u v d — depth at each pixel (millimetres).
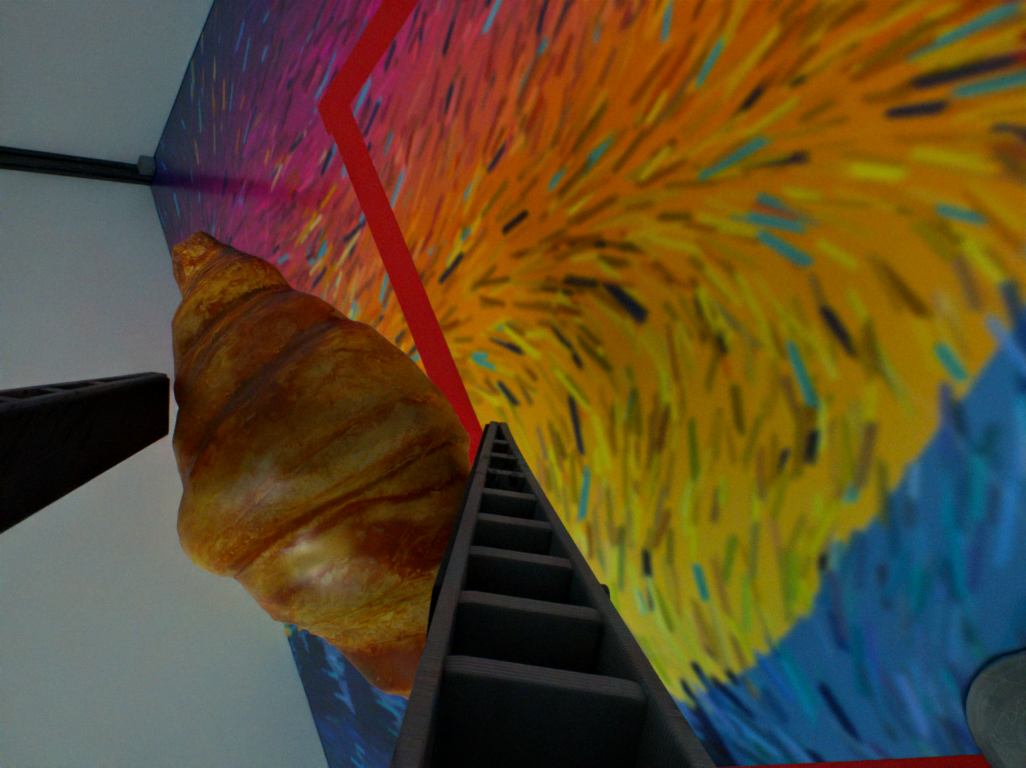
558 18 360
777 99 283
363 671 127
